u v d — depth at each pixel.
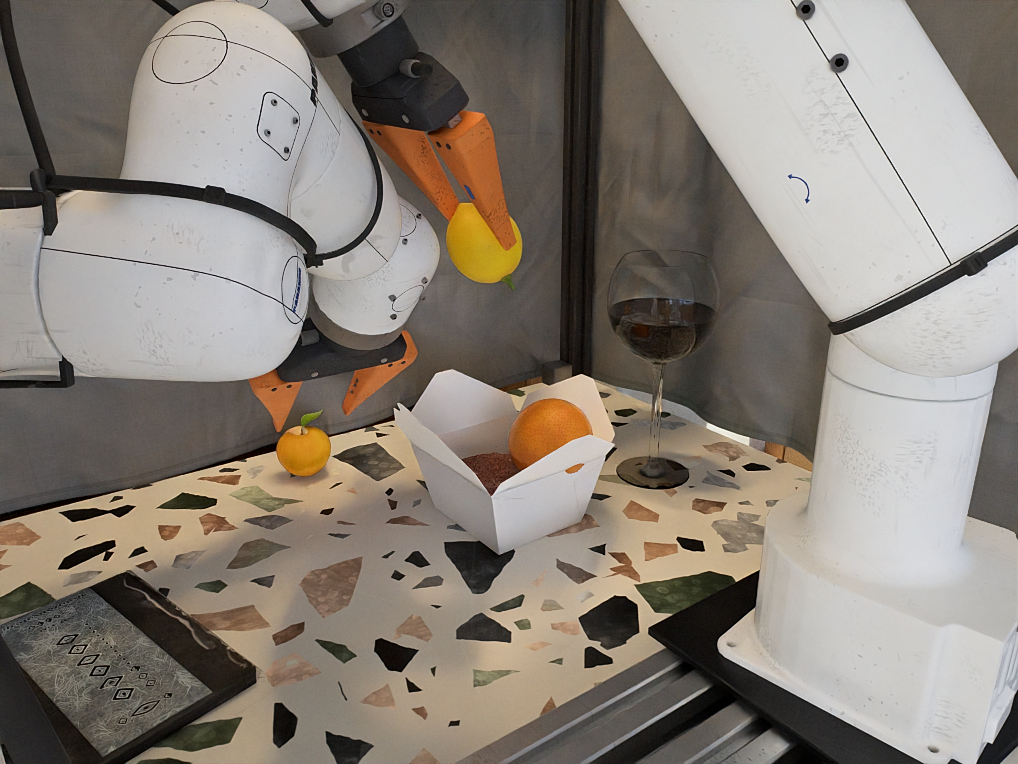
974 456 0.402
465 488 0.654
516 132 0.943
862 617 0.404
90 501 0.747
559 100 0.964
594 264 1.015
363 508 0.733
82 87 0.664
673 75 0.306
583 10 0.893
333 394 0.879
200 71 0.314
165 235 0.300
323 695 0.507
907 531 0.408
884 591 0.405
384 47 0.512
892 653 0.397
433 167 0.620
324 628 0.570
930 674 0.387
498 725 0.483
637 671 0.468
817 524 0.442
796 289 0.806
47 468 0.735
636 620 0.578
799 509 0.483
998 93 0.609
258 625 0.573
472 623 0.575
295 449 0.762
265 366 0.329
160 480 0.844
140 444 0.766
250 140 0.313
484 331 0.985
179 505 0.739
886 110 0.271
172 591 0.612
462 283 0.951
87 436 0.742
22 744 0.097
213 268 0.298
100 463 0.753
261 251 0.311
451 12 0.852
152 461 0.777
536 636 0.561
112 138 0.687
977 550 0.441
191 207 0.302
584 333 1.030
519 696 0.506
